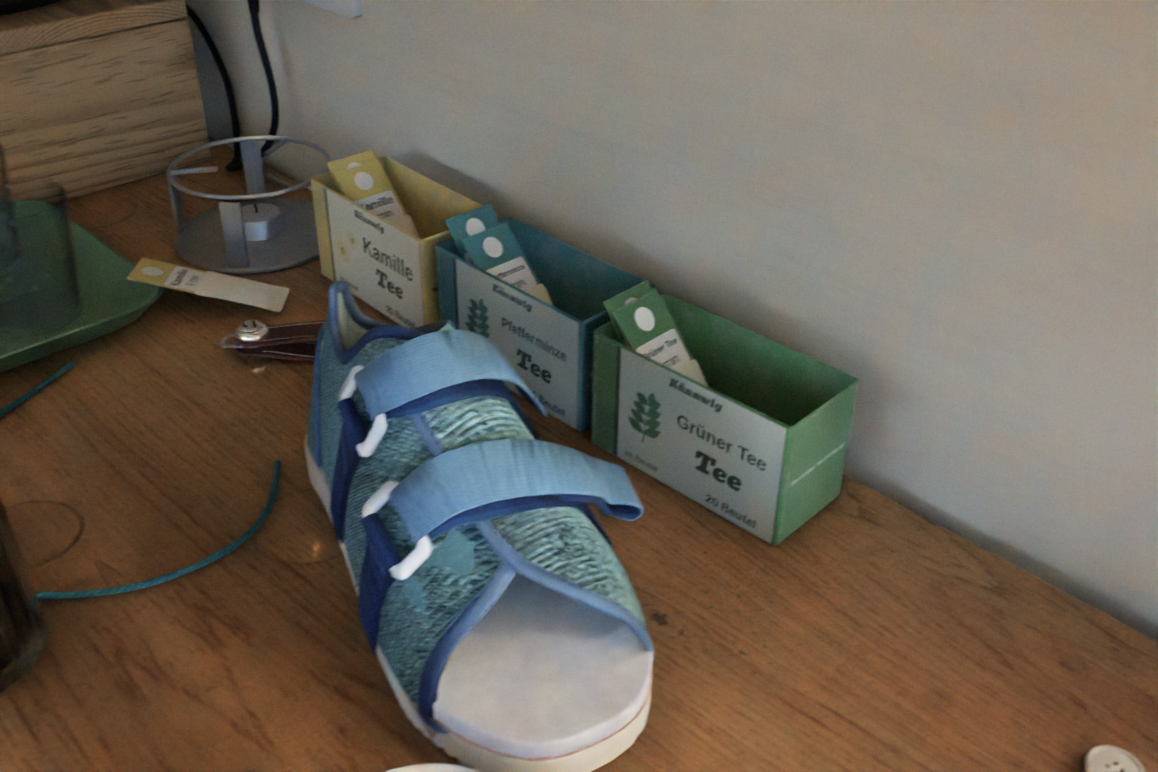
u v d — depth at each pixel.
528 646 0.529
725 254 0.723
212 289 0.836
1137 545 0.591
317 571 0.612
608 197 0.782
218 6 1.070
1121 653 0.571
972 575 0.617
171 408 0.737
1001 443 0.628
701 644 0.572
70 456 0.693
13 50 0.922
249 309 0.846
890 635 0.579
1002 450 0.629
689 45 0.682
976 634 0.581
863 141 0.620
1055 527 0.623
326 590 0.600
